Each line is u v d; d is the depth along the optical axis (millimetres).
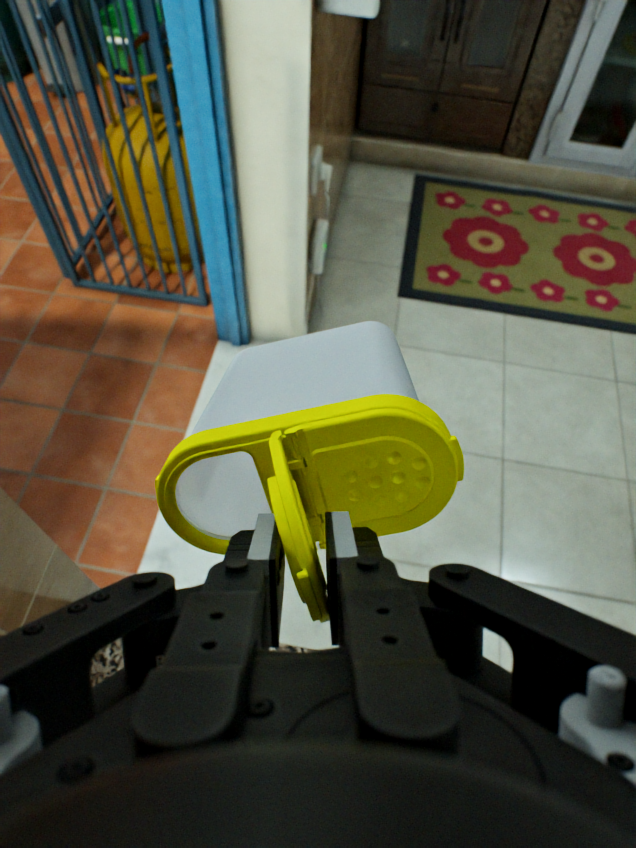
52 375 1637
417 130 2070
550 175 2110
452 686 71
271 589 134
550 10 1695
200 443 184
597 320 1815
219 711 67
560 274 1919
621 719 85
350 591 103
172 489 191
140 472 1489
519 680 102
